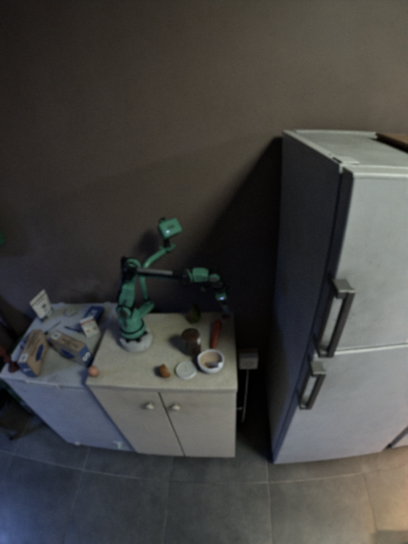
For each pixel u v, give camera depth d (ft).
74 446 5.418
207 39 2.784
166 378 3.405
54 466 5.006
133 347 3.723
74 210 4.306
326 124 3.277
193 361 3.593
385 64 2.686
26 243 4.750
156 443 4.574
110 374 3.514
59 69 3.018
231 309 5.360
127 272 3.084
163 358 3.679
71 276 5.146
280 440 4.131
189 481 4.720
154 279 5.048
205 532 3.893
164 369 3.322
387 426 3.659
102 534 3.892
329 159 1.878
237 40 2.767
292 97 3.125
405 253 1.829
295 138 2.722
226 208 4.149
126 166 3.843
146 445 4.692
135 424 4.107
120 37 2.791
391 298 2.095
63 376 3.819
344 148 2.201
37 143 3.645
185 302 5.329
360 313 2.214
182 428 4.051
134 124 3.477
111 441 5.015
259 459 4.945
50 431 5.722
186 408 3.613
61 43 2.810
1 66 2.935
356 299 2.124
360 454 4.460
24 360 3.618
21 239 4.702
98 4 2.530
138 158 3.765
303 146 2.477
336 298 1.945
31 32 2.691
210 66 2.984
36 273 5.169
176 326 4.162
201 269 3.152
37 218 4.423
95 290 5.314
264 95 3.149
